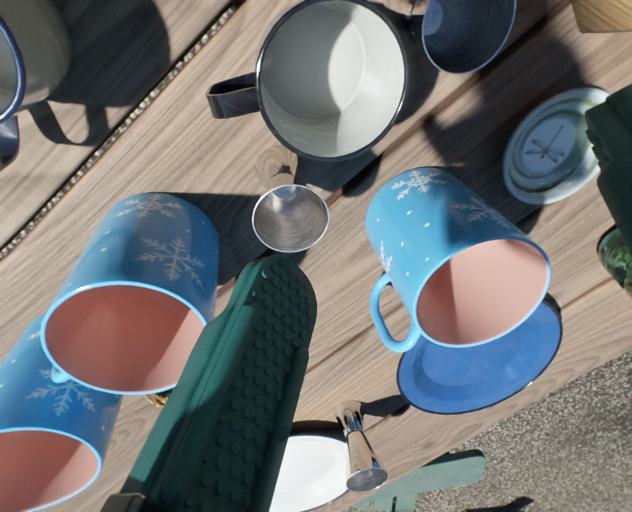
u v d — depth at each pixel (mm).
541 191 359
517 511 2633
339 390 493
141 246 252
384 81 260
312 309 131
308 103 298
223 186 326
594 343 523
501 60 312
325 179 337
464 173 355
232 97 225
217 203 333
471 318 316
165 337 312
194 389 93
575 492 2581
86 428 290
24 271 339
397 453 593
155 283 228
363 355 466
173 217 294
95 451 293
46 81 223
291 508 600
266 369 106
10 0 200
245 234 353
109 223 283
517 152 340
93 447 291
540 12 294
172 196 320
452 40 242
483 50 223
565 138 342
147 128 293
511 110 330
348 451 462
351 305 419
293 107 298
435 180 318
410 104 314
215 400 89
